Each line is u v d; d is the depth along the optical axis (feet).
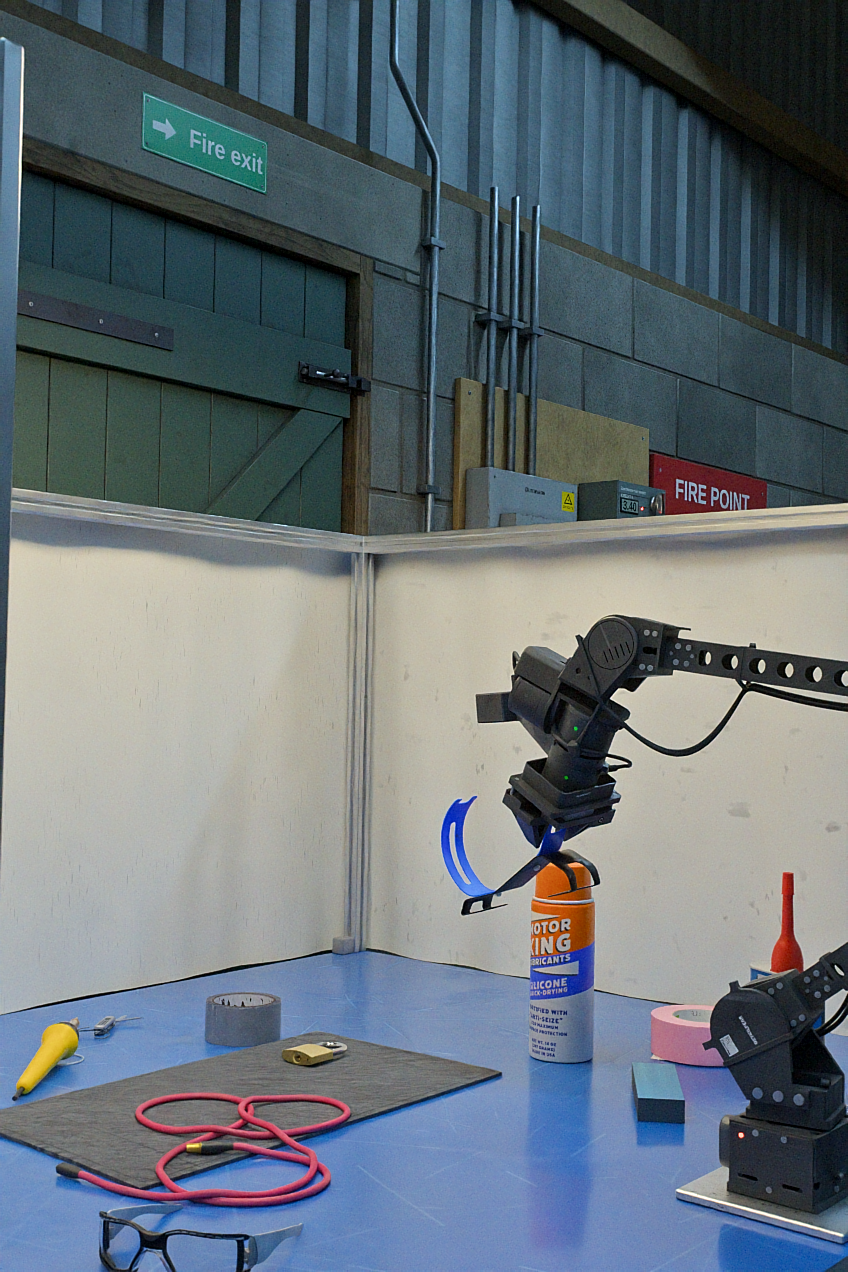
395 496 10.080
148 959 7.442
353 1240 4.089
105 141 8.208
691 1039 6.057
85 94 8.108
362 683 8.499
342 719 8.598
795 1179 4.326
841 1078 4.542
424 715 8.330
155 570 7.482
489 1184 4.568
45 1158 4.737
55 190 8.055
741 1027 4.474
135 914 7.372
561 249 11.596
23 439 7.882
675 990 7.267
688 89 14.141
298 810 8.295
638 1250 4.060
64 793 7.069
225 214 8.895
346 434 9.837
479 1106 5.410
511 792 4.991
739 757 7.118
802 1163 4.314
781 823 6.931
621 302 12.257
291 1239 4.087
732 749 7.143
